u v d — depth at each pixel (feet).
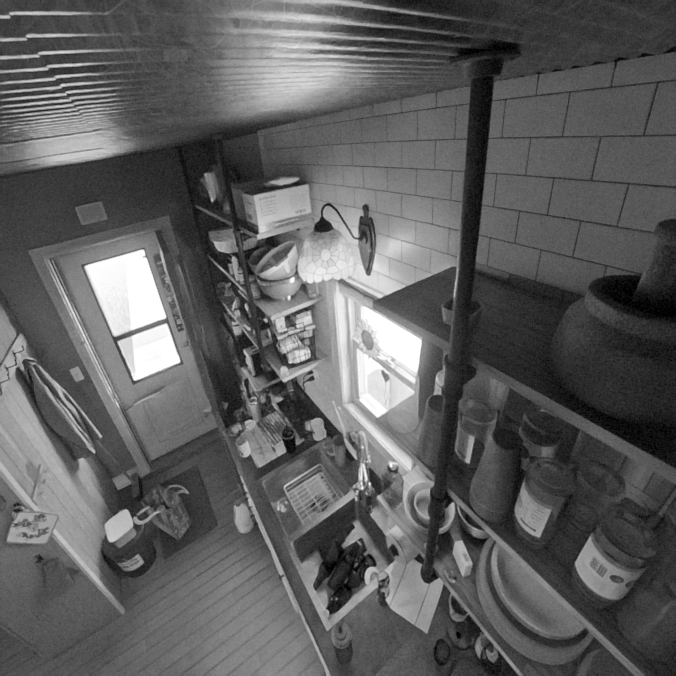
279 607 6.928
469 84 2.116
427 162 2.752
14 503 4.975
